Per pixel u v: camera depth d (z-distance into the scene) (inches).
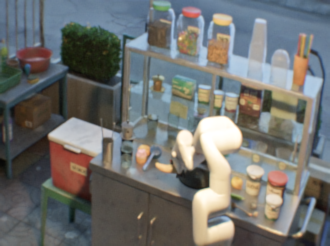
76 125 138.78
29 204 161.06
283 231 98.17
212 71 110.20
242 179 113.09
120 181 111.48
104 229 117.59
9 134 167.28
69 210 154.43
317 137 176.86
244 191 109.08
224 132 82.52
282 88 104.61
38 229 151.09
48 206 161.22
